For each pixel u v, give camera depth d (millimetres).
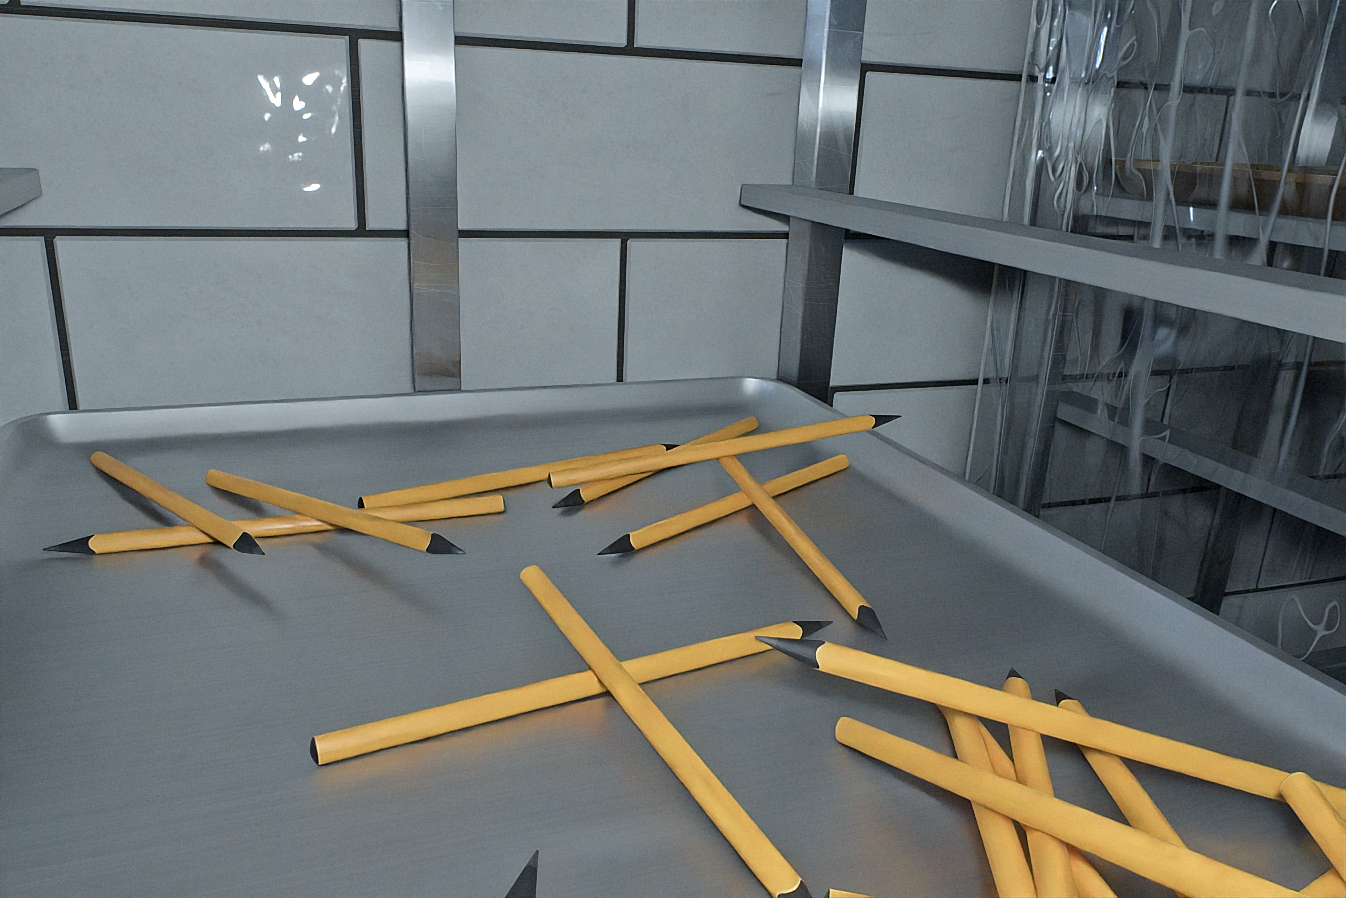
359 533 422
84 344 538
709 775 261
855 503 481
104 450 500
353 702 304
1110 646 359
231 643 333
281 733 288
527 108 577
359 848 245
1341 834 223
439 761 279
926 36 645
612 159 602
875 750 275
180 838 246
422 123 522
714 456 482
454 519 441
